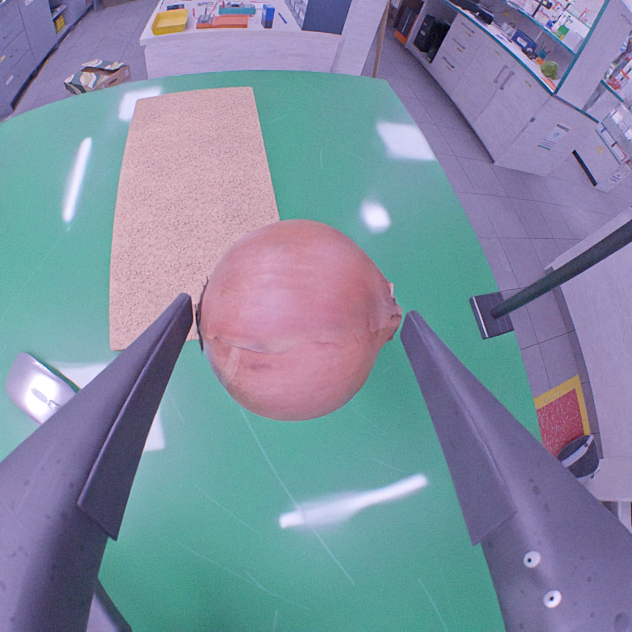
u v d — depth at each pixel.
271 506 0.279
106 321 0.306
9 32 0.954
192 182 0.384
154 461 0.270
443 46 2.060
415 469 0.318
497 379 0.377
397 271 0.400
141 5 2.249
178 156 0.396
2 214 0.313
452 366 0.084
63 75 1.609
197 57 0.824
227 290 0.091
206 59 0.842
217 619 0.219
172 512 0.256
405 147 0.498
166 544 0.242
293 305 0.084
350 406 0.330
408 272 0.403
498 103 1.769
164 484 0.264
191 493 0.267
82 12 1.934
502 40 1.543
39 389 0.244
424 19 2.189
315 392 0.091
